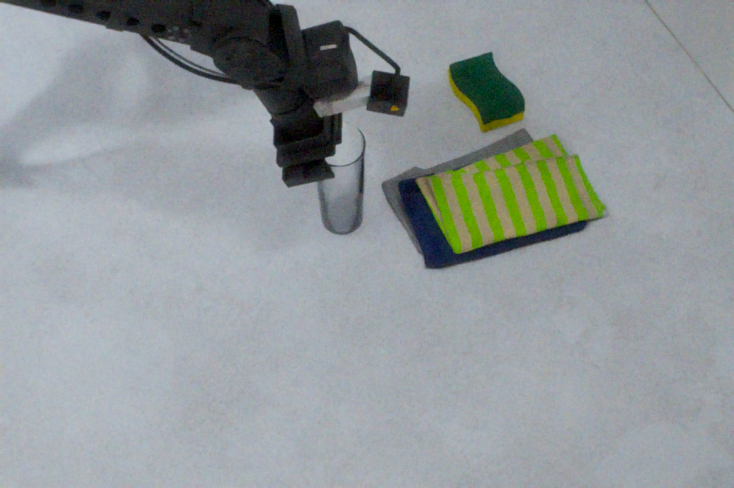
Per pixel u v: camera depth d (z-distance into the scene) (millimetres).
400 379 1434
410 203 1523
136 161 1578
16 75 1643
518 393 1425
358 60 1652
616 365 1441
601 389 1427
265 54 1188
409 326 1466
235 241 1522
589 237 1523
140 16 1151
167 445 1397
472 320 1470
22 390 1429
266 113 1612
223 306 1480
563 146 1586
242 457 1390
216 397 1424
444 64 1649
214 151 1584
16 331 1465
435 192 1507
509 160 1558
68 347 1455
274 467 1384
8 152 1585
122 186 1560
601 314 1473
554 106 1616
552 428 1405
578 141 1590
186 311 1477
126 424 1409
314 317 1472
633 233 1525
